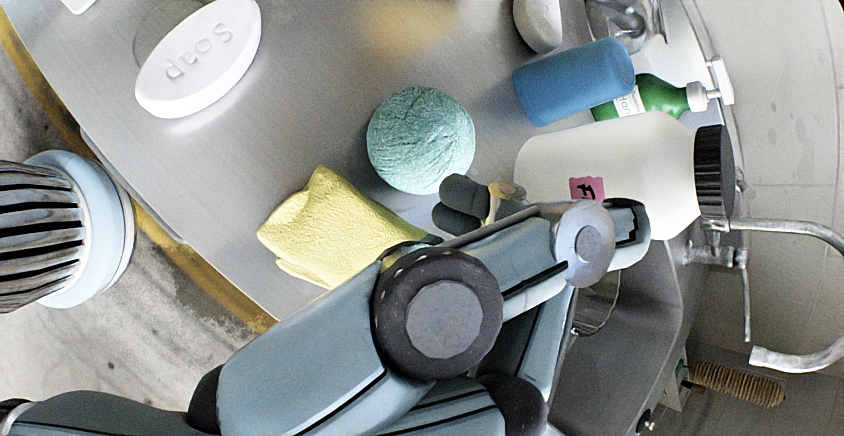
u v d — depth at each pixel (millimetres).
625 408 491
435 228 244
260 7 182
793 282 379
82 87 137
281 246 167
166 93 141
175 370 901
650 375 497
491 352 62
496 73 262
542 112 262
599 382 578
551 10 258
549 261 56
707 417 630
